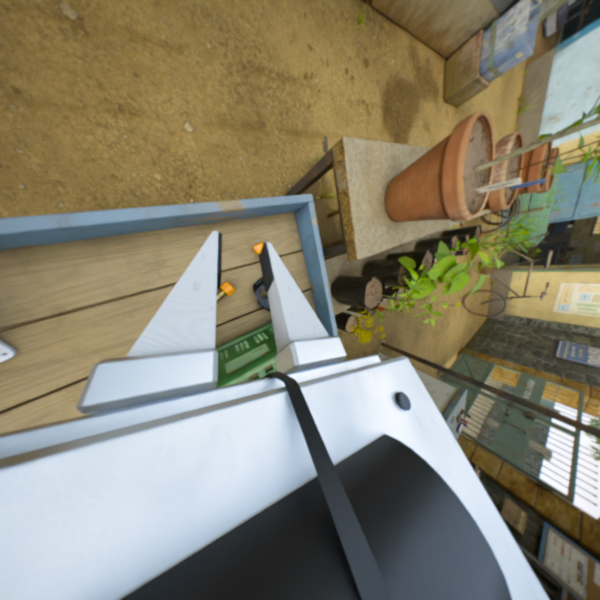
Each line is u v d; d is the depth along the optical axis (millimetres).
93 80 690
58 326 267
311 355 65
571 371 3124
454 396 1418
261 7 942
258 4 933
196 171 911
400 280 696
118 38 705
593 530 1647
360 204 406
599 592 1404
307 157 1231
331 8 1146
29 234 204
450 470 51
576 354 3373
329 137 1303
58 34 632
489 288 4701
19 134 624
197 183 922
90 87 688
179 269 336
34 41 609
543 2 1607
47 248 249
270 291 93
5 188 626
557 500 1853
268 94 1031
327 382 51
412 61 1633
